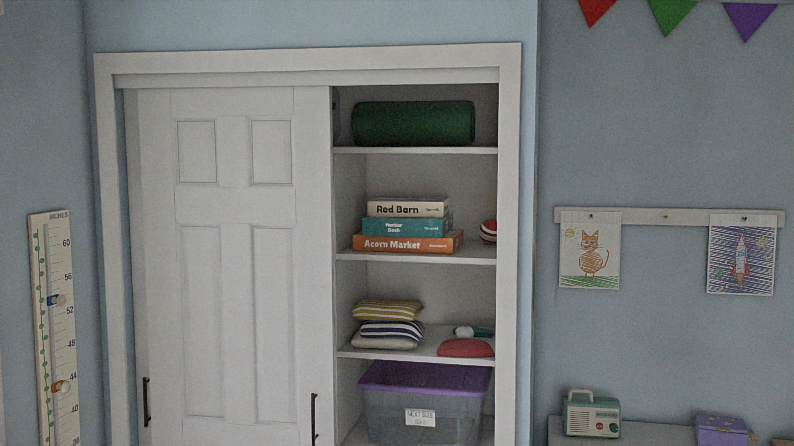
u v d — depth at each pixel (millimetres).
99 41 2214
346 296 2507
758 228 2472
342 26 2056
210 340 2273
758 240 2476
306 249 2171
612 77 2531
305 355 2210
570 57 2552
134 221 2319
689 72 2479
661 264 2568
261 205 2185
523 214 2012
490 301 2707
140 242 2323
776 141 2449
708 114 2482
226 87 2165
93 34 2215
